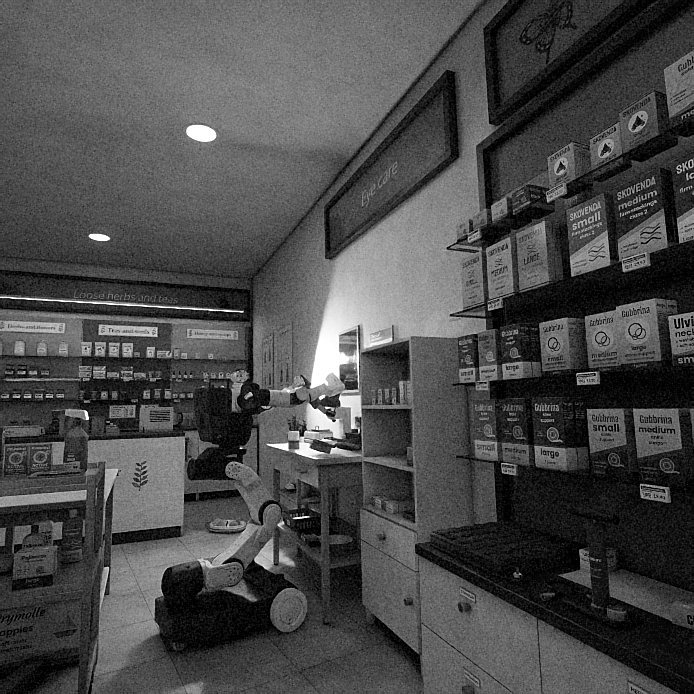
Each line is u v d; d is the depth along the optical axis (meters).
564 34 1.717
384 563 2.236
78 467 1.809
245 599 2.367
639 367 1.172
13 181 3.778
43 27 2.266
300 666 2.055
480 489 2.099
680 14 1.338
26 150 3.332
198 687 1.915
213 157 3.474
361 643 2.242
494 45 2.053
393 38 2.376
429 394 2.115
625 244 1.215
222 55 2.468
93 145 3.286
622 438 1.208
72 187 3.900
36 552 1.561
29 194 4.011
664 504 1.339
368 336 3.199
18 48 2.394
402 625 2.068
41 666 1.617
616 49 1.484
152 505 4.088
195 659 2.128
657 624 1.088
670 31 1.363
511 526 1.759
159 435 4.172
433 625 1.652
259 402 2.422
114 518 3.962
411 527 2.059
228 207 4.350
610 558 1.421
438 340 2.169
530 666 1.241
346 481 2.577
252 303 6.732
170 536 4.131
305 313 4.479
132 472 4.056
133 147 3.321
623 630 1.063
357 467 2.613
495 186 2.034
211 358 6.249
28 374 5.540
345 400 3.531
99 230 4.847
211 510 5.199
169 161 3.518
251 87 2.720
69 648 1.704
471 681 1.454
